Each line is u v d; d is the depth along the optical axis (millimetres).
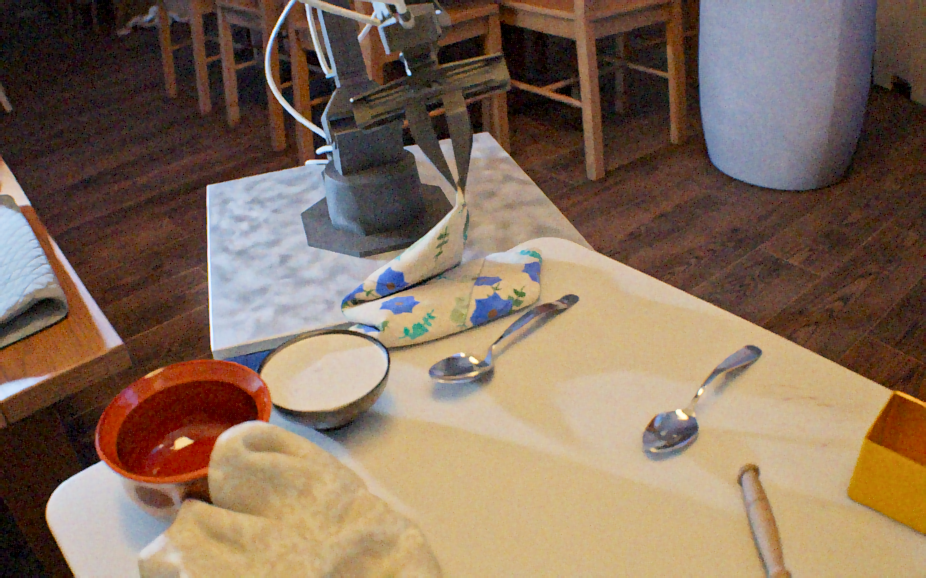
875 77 2810
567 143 2437
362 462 645
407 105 753
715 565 526
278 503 549
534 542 562
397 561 516
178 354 1667
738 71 1950
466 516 588
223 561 513
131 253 2075
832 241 1843
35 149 2916
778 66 1869
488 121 2469
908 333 1514
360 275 999
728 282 1730
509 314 804
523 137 2502
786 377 685
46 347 912
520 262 854
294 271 1021
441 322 770
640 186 2156
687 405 668
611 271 856
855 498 552
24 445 990
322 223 1106
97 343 910
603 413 670
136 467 623
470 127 781
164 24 3072
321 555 498
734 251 1838
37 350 908
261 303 964
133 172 2565
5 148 2991
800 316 1601
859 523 536
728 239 1886
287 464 543
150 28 4554
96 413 1517
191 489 549
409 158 1084
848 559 510
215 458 537
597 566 538
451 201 1151
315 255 1051
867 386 661
